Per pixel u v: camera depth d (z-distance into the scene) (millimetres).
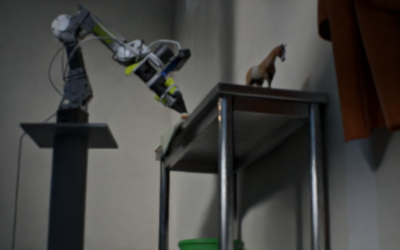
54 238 2137
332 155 1871
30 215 3561
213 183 2970
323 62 1975
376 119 1565
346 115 1552
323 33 1696
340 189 1807
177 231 3536
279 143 2161
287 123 2078
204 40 3315
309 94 1895
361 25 1532
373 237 1616
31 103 3715
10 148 3624
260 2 2556
